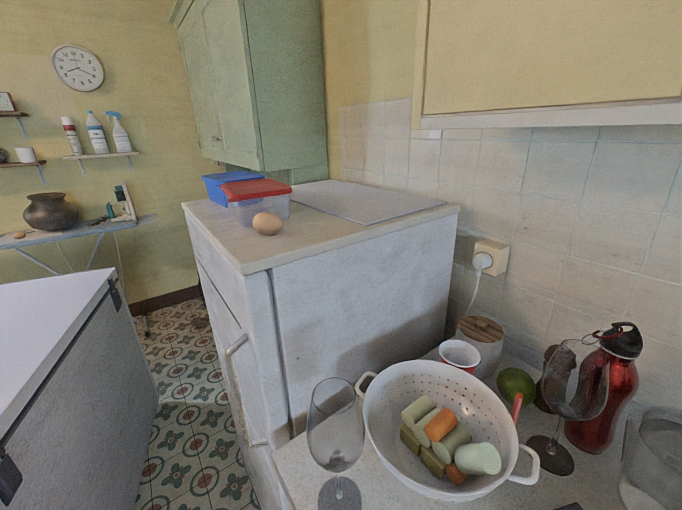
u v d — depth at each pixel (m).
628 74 0.288
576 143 0.553
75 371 0.968
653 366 0.538
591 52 0.306
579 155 0.553
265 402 0.563
